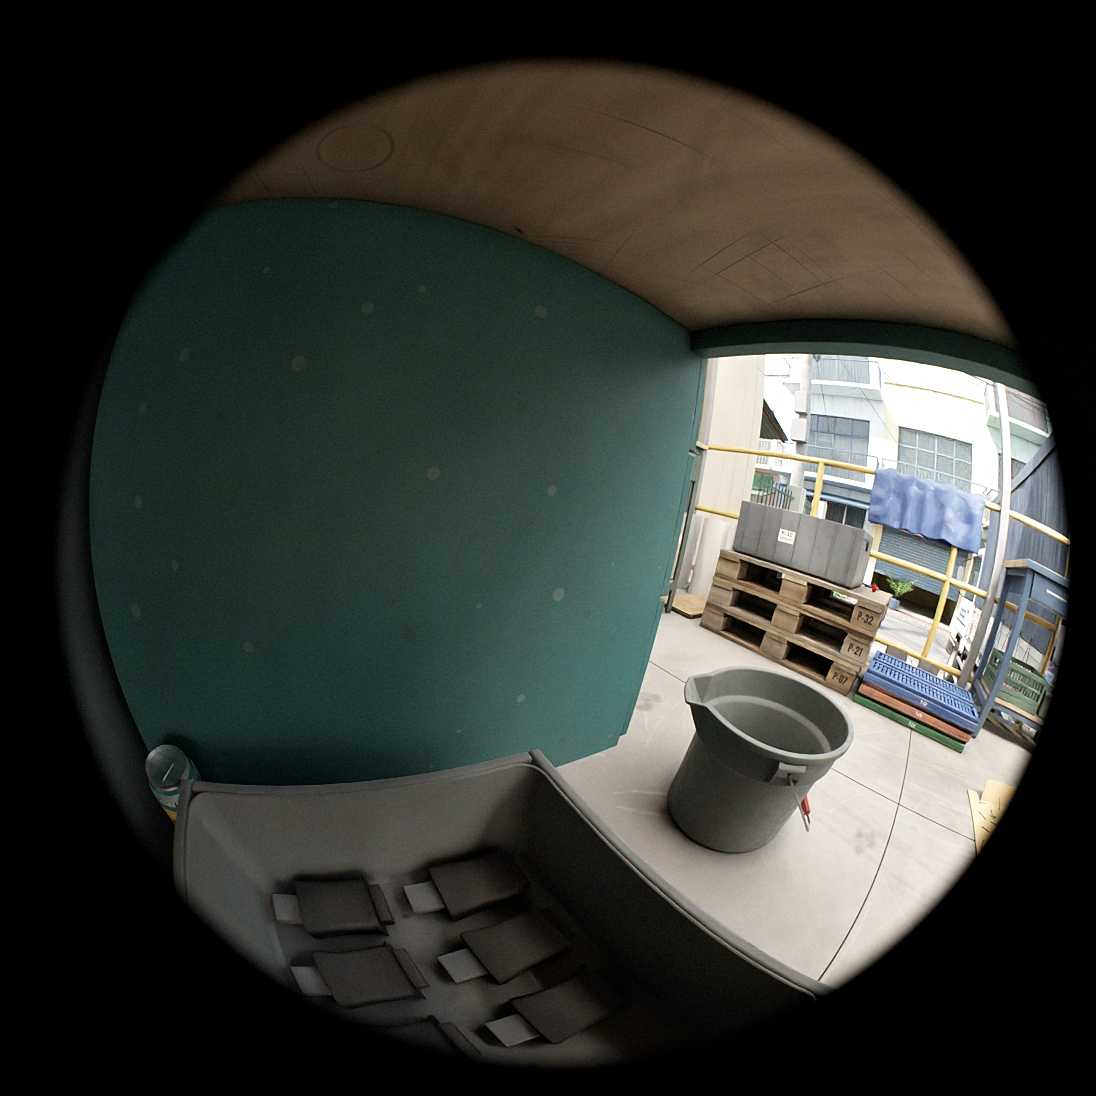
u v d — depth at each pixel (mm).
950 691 723
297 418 197
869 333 196
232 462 175
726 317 317
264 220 105
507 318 260
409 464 257
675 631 1529
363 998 65
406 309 214
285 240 129
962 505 935
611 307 309
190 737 174
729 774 437
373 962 106
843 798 518
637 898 168
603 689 458
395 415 239
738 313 298
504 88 51
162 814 117
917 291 109
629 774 649
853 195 65
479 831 266
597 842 209
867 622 968
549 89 54
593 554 384
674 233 196
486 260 230
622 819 525
